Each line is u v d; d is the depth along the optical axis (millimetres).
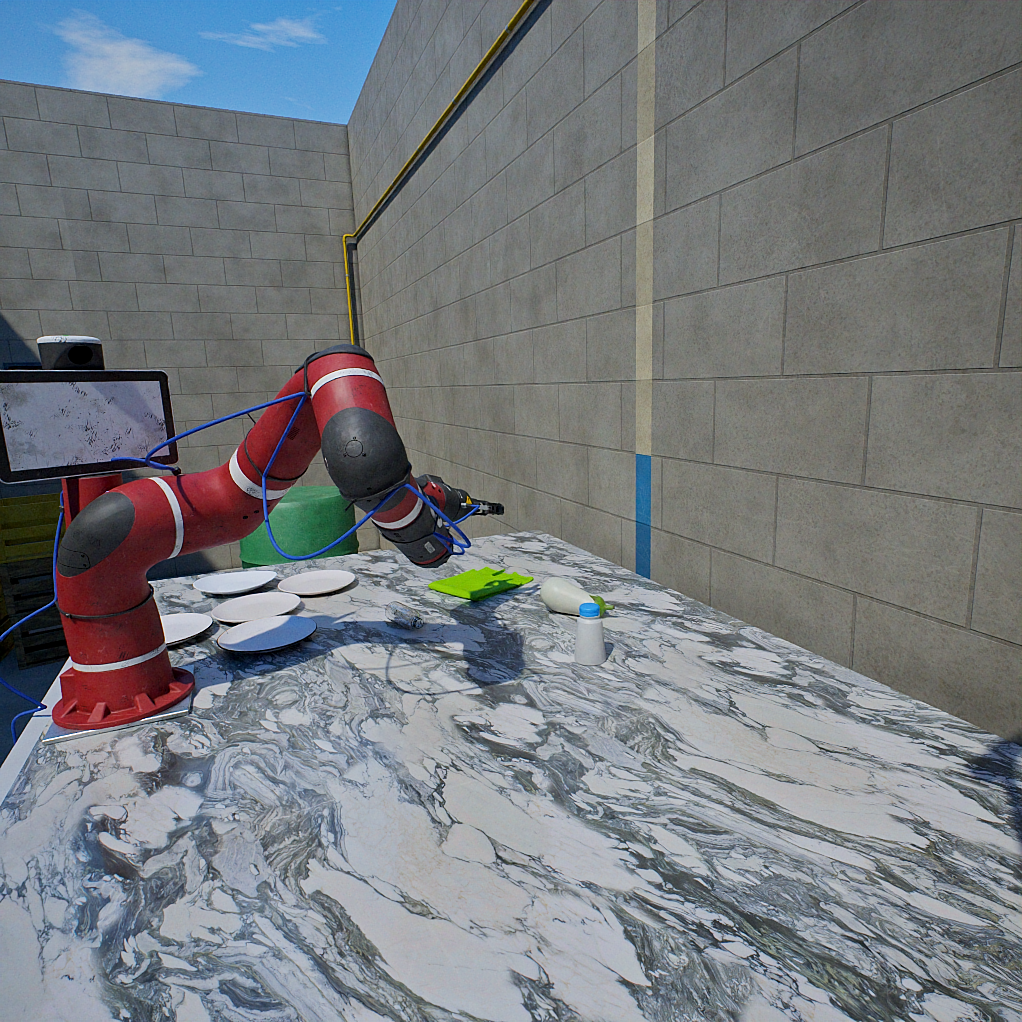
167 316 4783
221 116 4719
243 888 701
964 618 1023
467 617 1481
